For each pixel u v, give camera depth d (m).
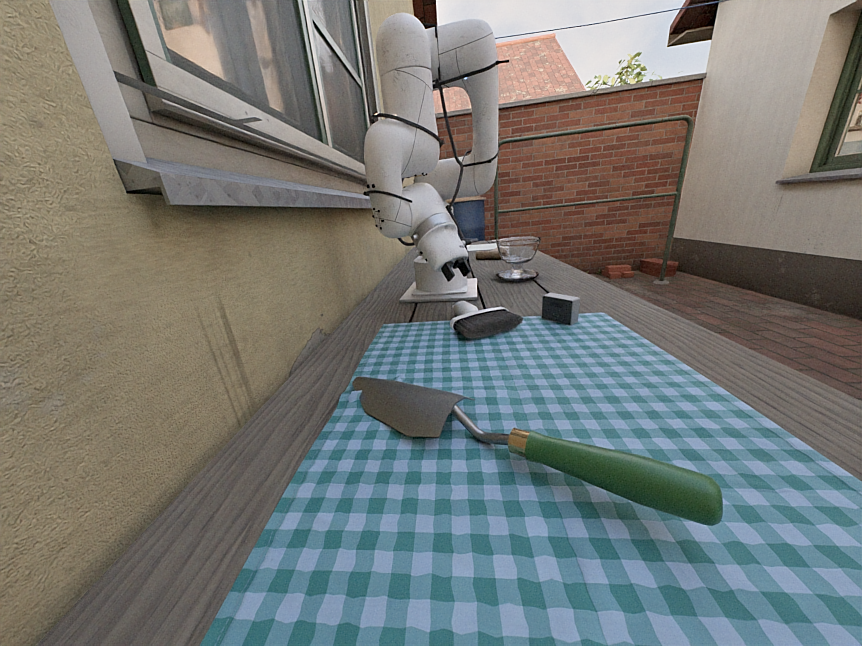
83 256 0.208
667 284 3.201
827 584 0.143
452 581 0.160
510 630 0.139
